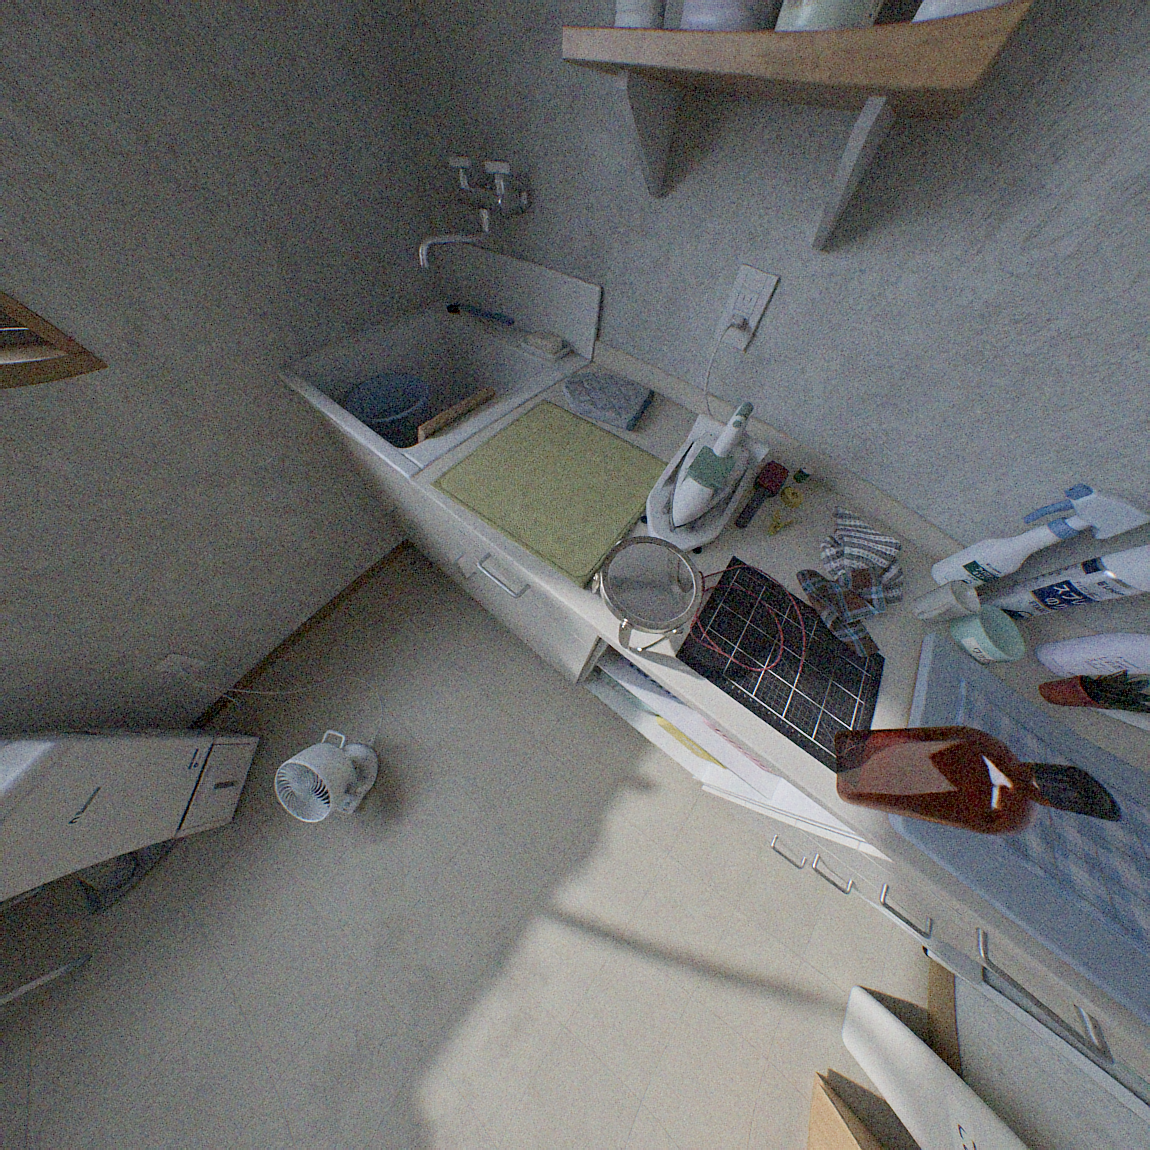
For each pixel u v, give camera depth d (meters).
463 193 0.545
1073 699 0.383
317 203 0.528
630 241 0.509
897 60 0.188
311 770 0.760
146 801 0.640
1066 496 0.326
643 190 0.439
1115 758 0.352
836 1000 0.777
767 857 0.964
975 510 0.450
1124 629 0.408
